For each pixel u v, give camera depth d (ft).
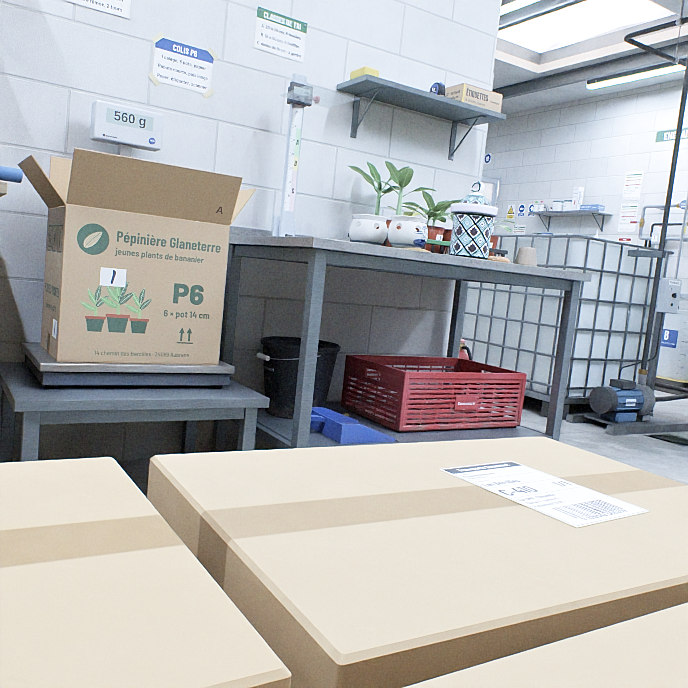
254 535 1.420
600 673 1.031
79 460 1.798
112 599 1.100
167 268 6.516
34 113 7.124
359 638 1.060
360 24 8.956
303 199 8.883
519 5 16.982
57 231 6.321
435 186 9.964
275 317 8.912
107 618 1.042
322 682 1.036
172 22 7.717
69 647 0.957
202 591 1.158
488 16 10.031
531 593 1.282
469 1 9.815
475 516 1.680
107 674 0.905
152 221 6.381
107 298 6.267
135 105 7.635
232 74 8.160
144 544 1.321
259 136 8.447
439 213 9.220
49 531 1.335
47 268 6.758
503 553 1.462
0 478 1.602
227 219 6.732
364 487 1.819
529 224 27.366
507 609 1.207
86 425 7.849
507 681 0.985
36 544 1.272
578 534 1.628
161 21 7.653
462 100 9.265
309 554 1.354
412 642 1.072
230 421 8.786
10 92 6.983
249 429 6.770
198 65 7.933
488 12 10.021
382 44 9.170
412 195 9.774
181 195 6.384
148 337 6.515
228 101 8.181
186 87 7.895
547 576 1.367
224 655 0.976
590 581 1.364
